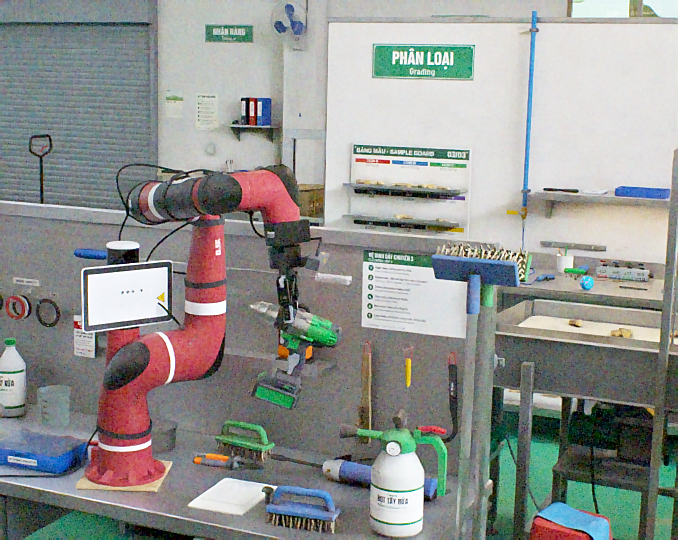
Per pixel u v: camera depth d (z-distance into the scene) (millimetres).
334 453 3204
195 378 2954
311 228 3111
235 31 12847
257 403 3283
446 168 6593
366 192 6822
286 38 12332
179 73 13231
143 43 13351
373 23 6667
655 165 6130
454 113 6547
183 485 2955
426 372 3064
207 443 3289
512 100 6397
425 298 3020
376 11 12128
